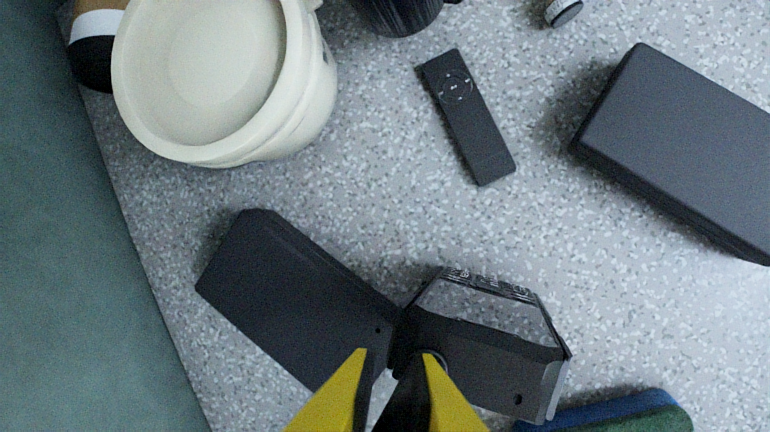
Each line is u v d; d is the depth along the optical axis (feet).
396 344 0.499
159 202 1.072
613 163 0.737
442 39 0.928
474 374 0.467
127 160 1.098
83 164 1.052
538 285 0.874
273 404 0.993
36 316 0.775
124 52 0.792
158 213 1.072
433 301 0.550
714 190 0.696
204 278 0.897
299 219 0.988
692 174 0.704
